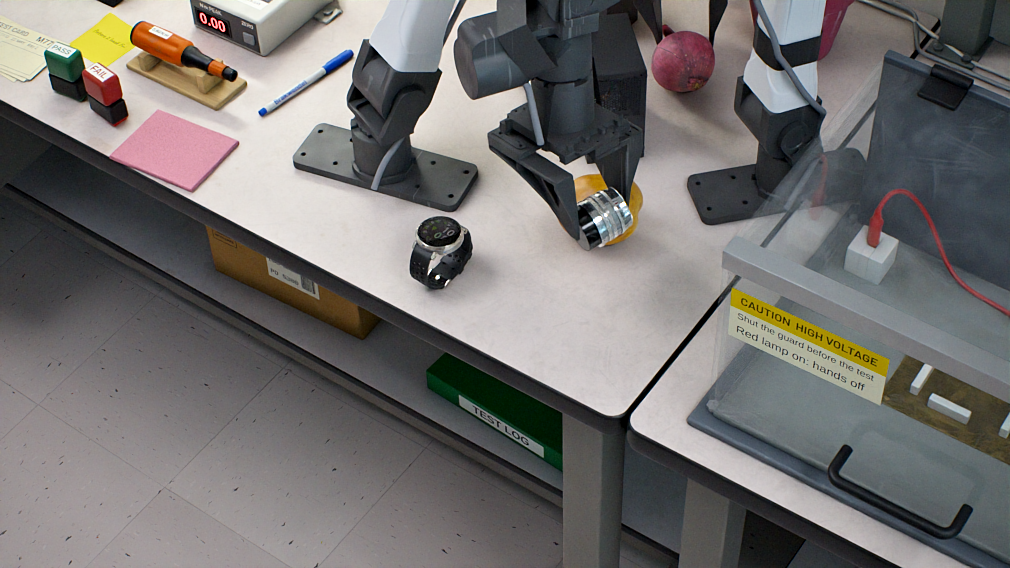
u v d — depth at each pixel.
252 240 1.732
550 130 1.491
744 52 1.899
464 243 1.666
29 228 3.024
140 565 2.508
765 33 1.559
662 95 1.851
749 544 2.499
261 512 2.571
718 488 1.505
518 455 2.384
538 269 1.674
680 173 1.763
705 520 1.654
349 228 1.723
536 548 2.510
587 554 1.848
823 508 1.462
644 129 1.751
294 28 1.944
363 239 1.712
